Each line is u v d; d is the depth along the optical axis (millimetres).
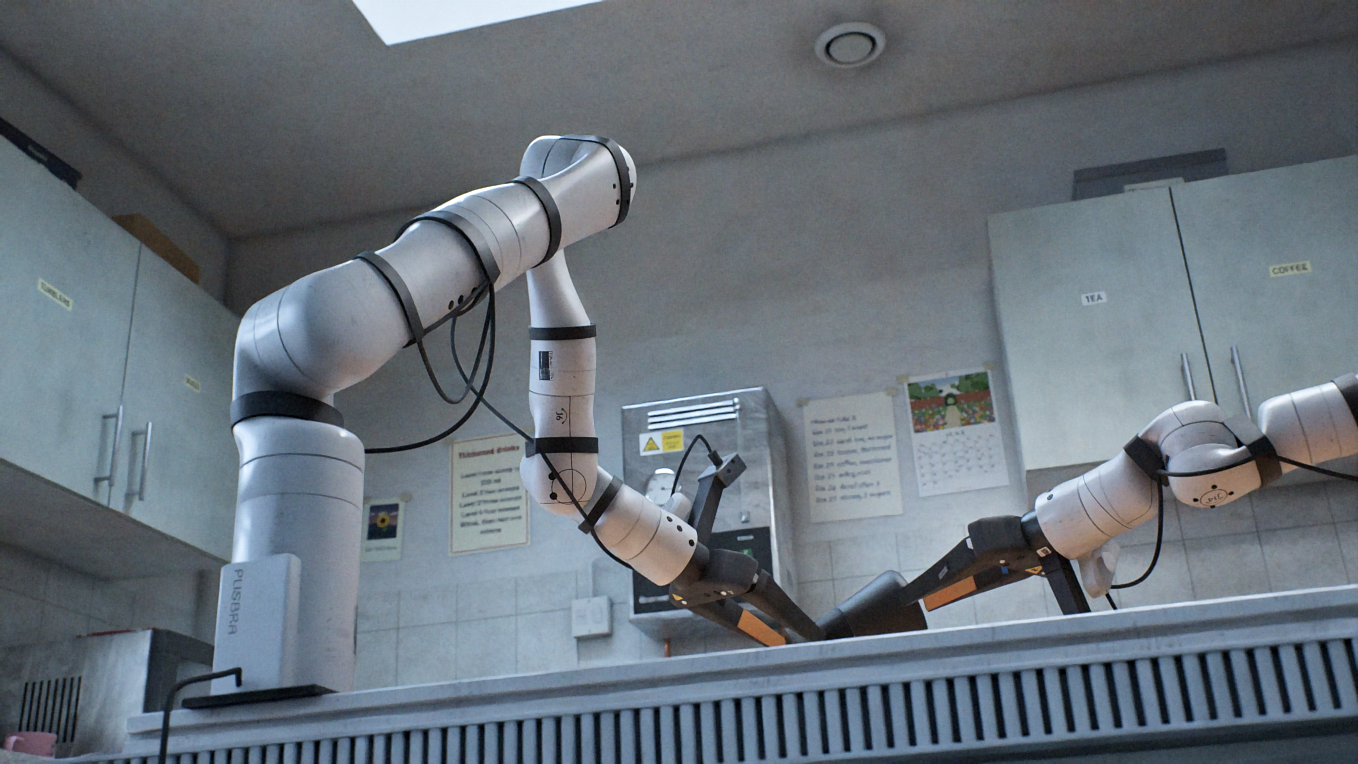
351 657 975
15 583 2776
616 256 3470
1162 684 744
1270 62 3226
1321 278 2675
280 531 970
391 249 1114
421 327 1105
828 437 3143
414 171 3519
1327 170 2755
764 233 3389
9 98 2970
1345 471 2783
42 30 2931
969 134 3352
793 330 3270
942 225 3277
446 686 894
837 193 3381
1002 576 1485
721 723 799
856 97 3316
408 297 1095
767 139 3466
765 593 1504
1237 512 2859
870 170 3382
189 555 2910
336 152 3420
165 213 3498
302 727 910
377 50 3053
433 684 898
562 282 1428
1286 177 2771
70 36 2954
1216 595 2807
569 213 1312
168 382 2849
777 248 3364
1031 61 3217
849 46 3093
